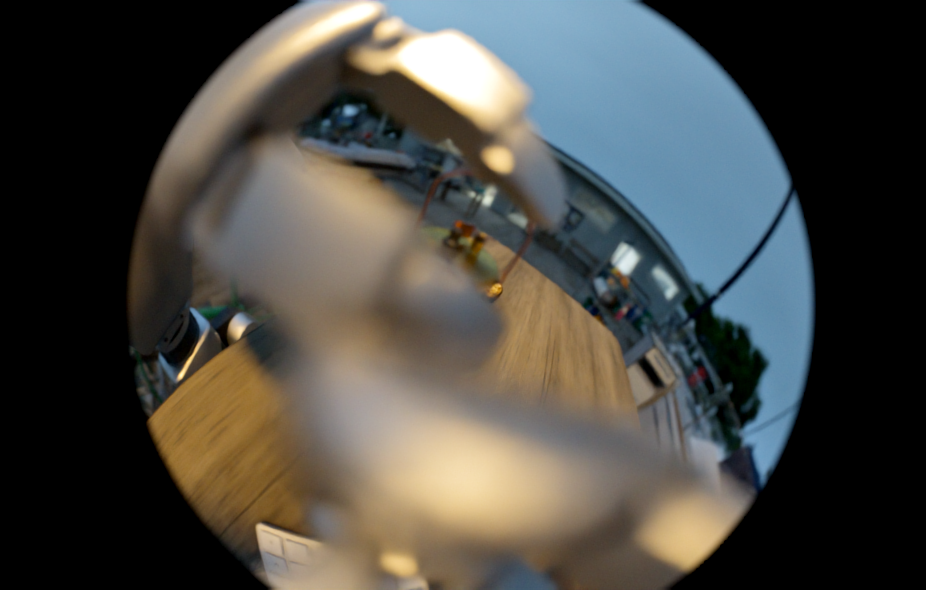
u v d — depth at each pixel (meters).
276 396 0.093
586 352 0.380
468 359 0.055
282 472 0.058
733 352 9.206
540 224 0.067
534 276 0.552
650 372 1.391
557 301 0.503
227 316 0.167
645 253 5.089
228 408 0.054
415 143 6.760
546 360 0.292
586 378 0.309
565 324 0.424
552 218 0.063
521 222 7.864
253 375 0.088
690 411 1.349
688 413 1.292
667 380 1.026
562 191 0.063
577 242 6.049
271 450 0.063
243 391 0.073
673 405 1.179
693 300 27.913
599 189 5.005
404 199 3.210
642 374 1.214
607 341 0.501
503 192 0.058
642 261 5.255
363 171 1.953
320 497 0.062
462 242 0.148
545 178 0.053
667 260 4.704
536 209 0.058
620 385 0.356
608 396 0.301
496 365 0.238
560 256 6.510
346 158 1.774
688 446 0.767
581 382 0.293
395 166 2.109
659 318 5.596
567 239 6.287
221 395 0.054
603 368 0.369
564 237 6.304
